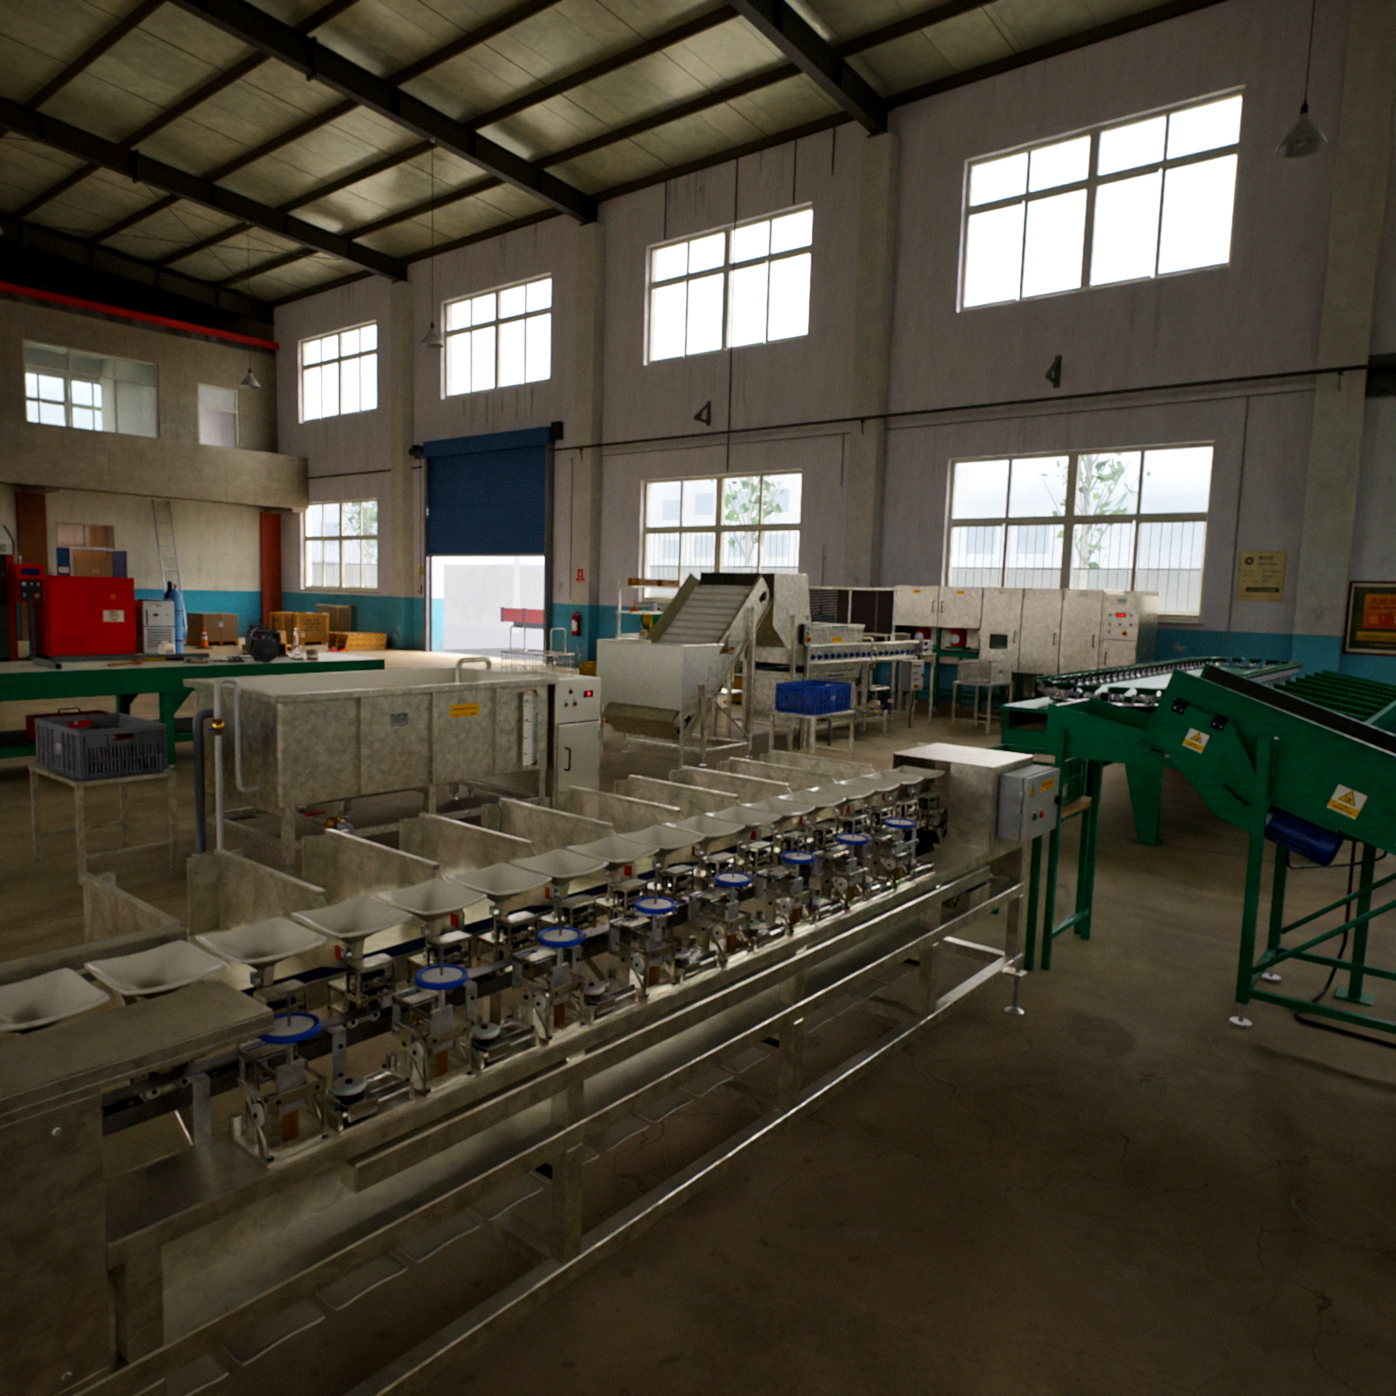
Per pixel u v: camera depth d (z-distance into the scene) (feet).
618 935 7.079
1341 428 35.773
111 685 23.862
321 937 5.381
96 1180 4.048
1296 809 11.139
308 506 82.831
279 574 86.296
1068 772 13.764
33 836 16.707
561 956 6.141
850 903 8.793
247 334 87.653
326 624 77.356
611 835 8.391
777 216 52.001
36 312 70.976
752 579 32.549
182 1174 4.589
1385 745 11.780
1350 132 35.064
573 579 61.749
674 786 10.234
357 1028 5.866
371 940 6.939
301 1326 5.459
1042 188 43.213
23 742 23.033
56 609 55.320
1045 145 43.022
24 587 54.006
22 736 23.882
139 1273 4.204
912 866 9.883
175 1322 4.461
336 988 5.728
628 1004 6.595
